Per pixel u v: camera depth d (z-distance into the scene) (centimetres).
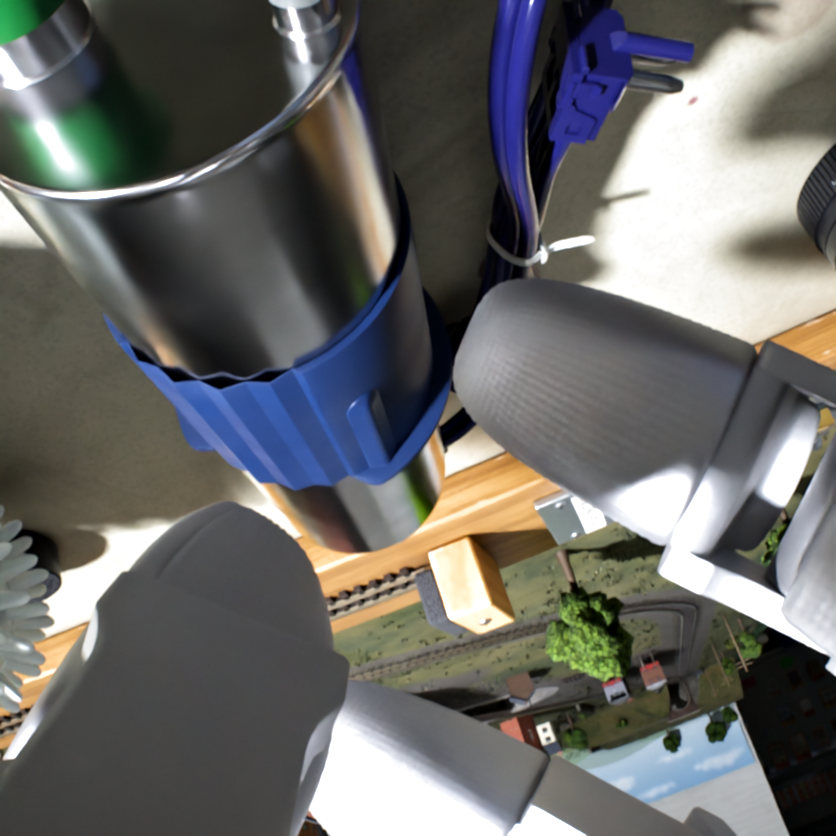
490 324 9.1
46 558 26.4
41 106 8.3
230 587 5.1
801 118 19.6
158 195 7.9
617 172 19.6
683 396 7.9
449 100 16.0
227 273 9.4
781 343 30.8
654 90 12.1
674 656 139.9
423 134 16.6
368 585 36.6
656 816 9.5
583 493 8.6
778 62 17.6
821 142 20.8
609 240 22.1
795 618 7.1
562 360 8.5
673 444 8.0
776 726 569.1
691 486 7.9
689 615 95.4
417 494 20.5
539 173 14.8
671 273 24.6
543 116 15.6
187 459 25.5
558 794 9.2
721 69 17.3
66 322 18.1
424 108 16.0
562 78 12.0
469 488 32.5
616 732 228.7
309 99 8.0
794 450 8.8
